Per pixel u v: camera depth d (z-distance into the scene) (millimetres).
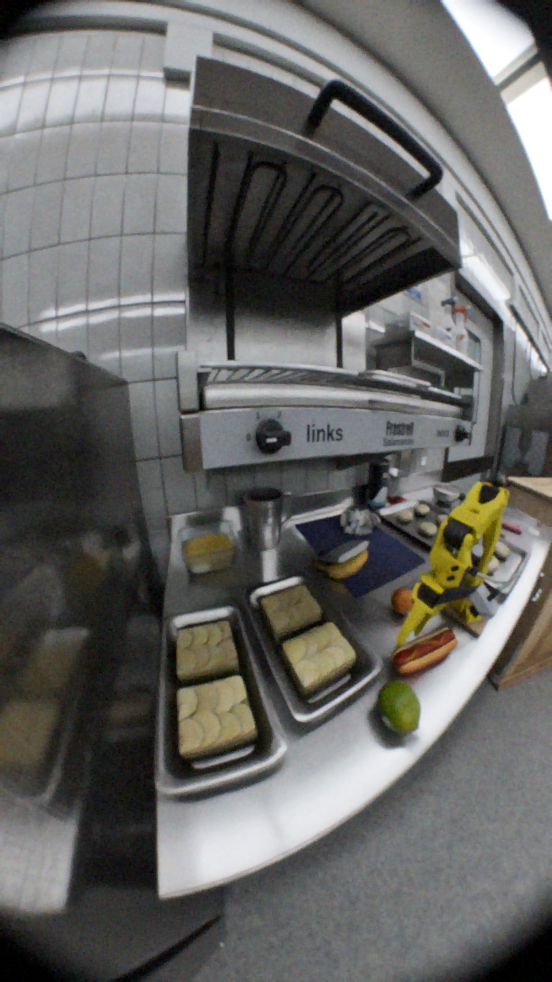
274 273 508
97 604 240
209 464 208
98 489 297
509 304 1199
